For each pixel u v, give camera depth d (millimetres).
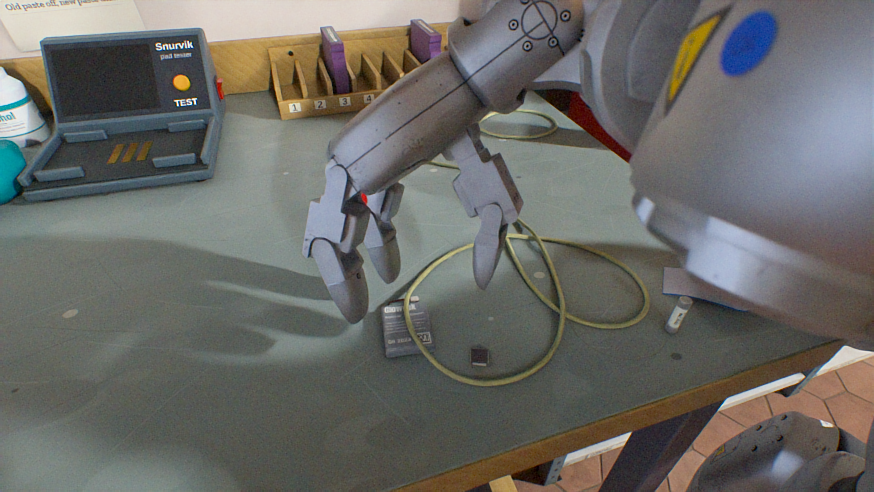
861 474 352
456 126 223
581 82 192
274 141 544
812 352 317
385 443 260
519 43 198
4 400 279
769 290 81
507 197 243
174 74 526
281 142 542
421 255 386
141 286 356
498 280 364
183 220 422
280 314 334
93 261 378
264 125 578
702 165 80
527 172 492
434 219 426
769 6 70
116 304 341
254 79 651
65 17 564
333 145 229
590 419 273
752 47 71
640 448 496
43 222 418
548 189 467
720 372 299
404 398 282
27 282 358
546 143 544
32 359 303
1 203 431
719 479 540
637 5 129
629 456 520
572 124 585
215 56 617
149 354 306
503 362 303
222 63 625
